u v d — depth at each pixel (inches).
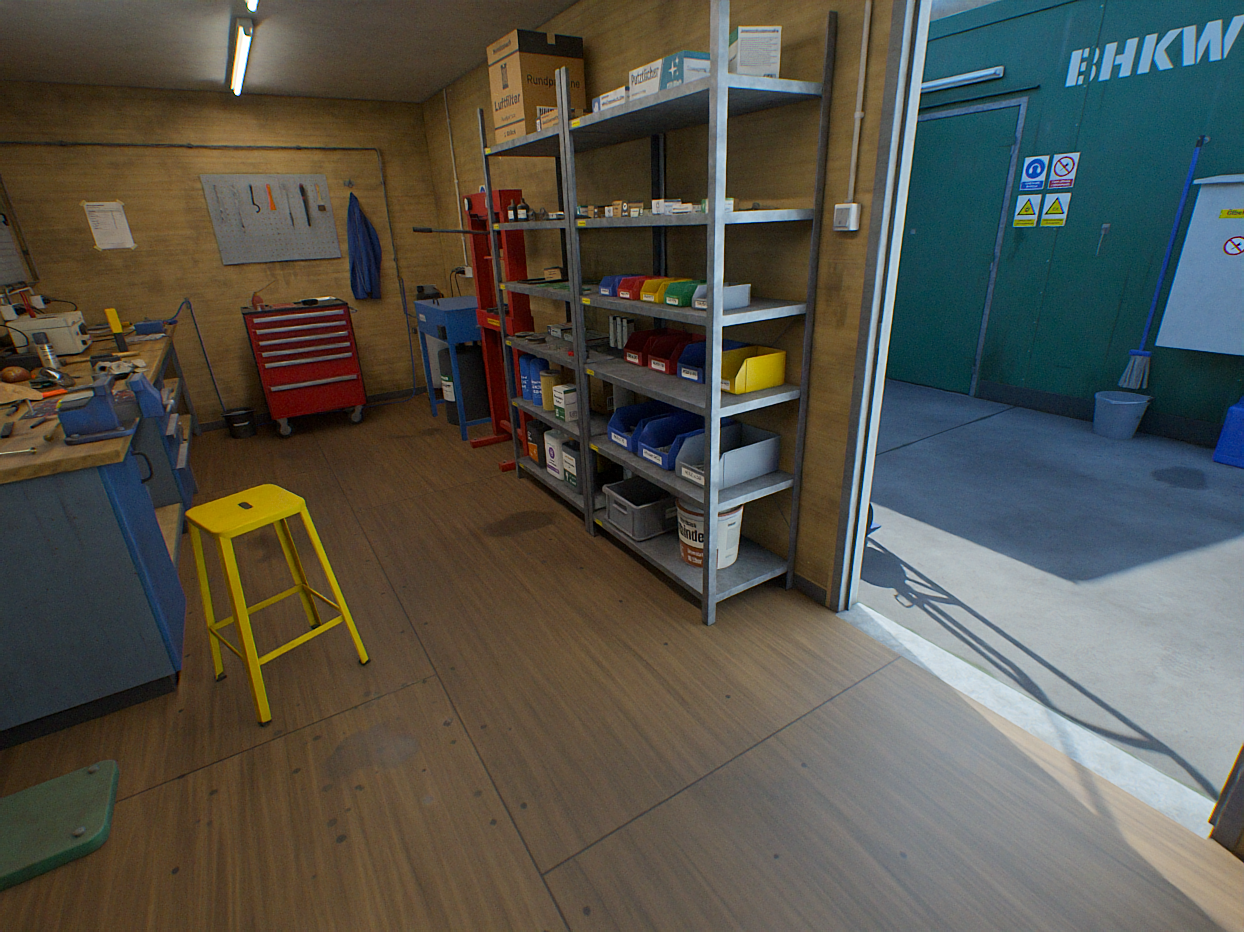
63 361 117.97
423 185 204.30
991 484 132.26
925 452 151.00
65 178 158.80
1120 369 158.43
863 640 86.21
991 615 90.25
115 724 77.13
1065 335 167.21
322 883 57.20
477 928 52.97
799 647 85.39
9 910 56.06
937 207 188.46
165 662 79.92
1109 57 146.19
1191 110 136.43
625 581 102.76
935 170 186.43
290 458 165.90
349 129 188.59
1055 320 168.42
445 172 192.94
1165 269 143.96
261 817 63.95
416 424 189.96
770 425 95.39
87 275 166.59
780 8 76.88
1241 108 129.96
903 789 63.90
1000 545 108.57
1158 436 154.56
